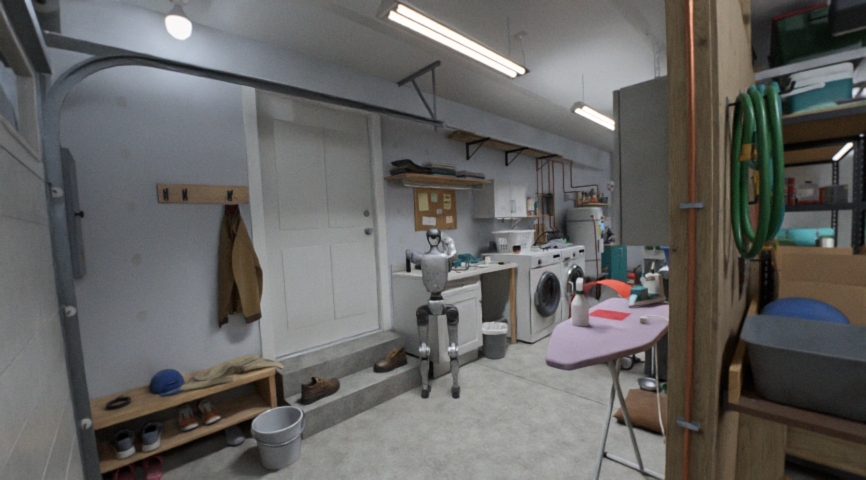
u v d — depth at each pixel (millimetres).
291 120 2627
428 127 3555
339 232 2936
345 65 2843
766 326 1010
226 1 1952
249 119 2361
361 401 2428
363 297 3110
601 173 6849
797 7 2178
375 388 2509
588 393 2551
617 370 1577
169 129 2059
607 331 1339
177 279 2110
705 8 746
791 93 1843
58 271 1413
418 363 2837
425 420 2302
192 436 1892
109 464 1660
